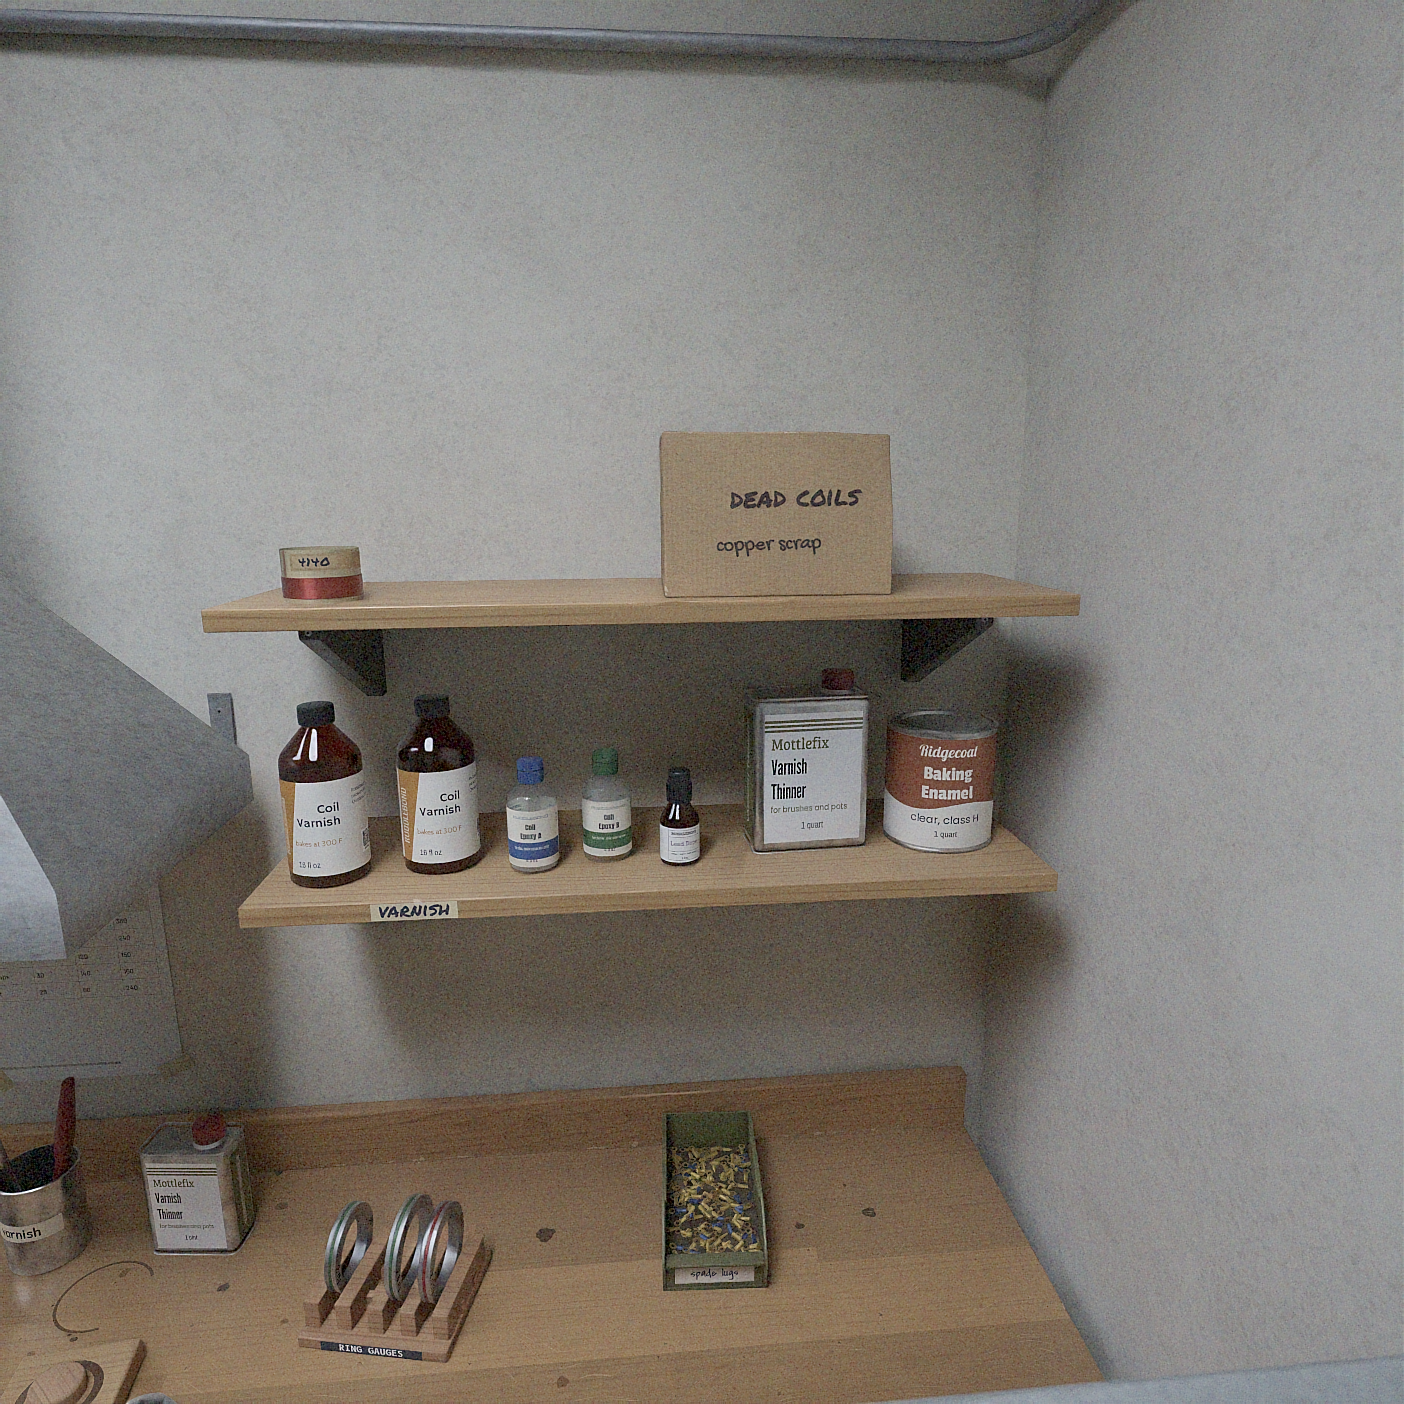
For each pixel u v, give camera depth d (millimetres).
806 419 1017
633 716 1071
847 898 859
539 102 929
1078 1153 959
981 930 1170
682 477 793
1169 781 782
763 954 1150
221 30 874
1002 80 962
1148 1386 309
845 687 917
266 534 993
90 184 909
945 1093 1181
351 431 979
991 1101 1185
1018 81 963
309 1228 1031
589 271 966
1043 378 990
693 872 880
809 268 984
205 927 1080
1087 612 911
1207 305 716
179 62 894
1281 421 640
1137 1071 843
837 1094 1168
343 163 925
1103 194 861
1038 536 1012
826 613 800
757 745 902
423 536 1008
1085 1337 954
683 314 983
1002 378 1026
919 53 931
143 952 1076
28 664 798
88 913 691
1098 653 892
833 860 906
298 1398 837
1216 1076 730
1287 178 629
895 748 932
